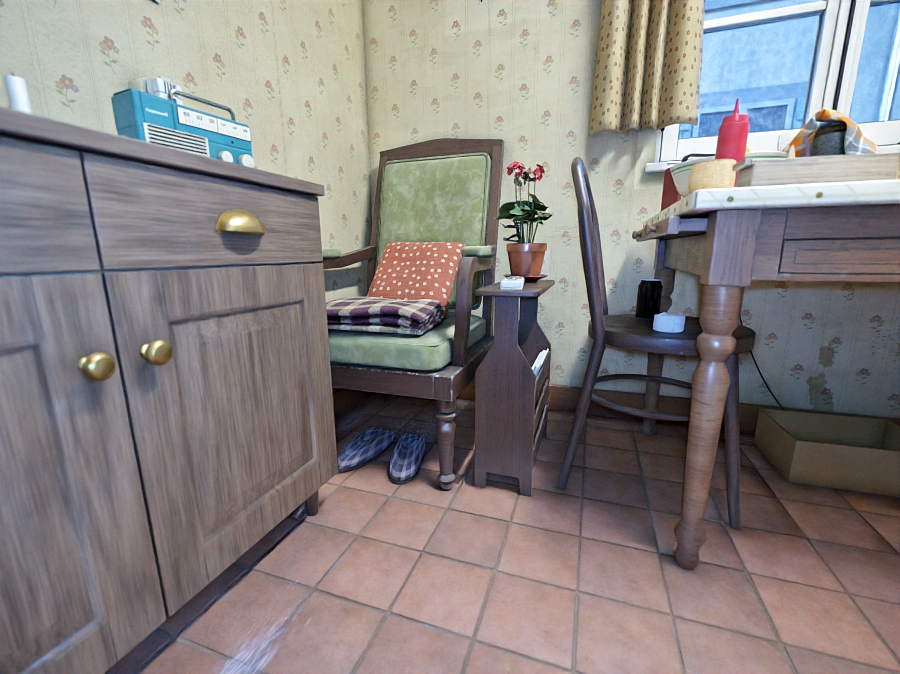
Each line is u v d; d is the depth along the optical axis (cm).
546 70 146.0
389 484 116.7
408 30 159.1
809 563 86.0
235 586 81.3
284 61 125.9
